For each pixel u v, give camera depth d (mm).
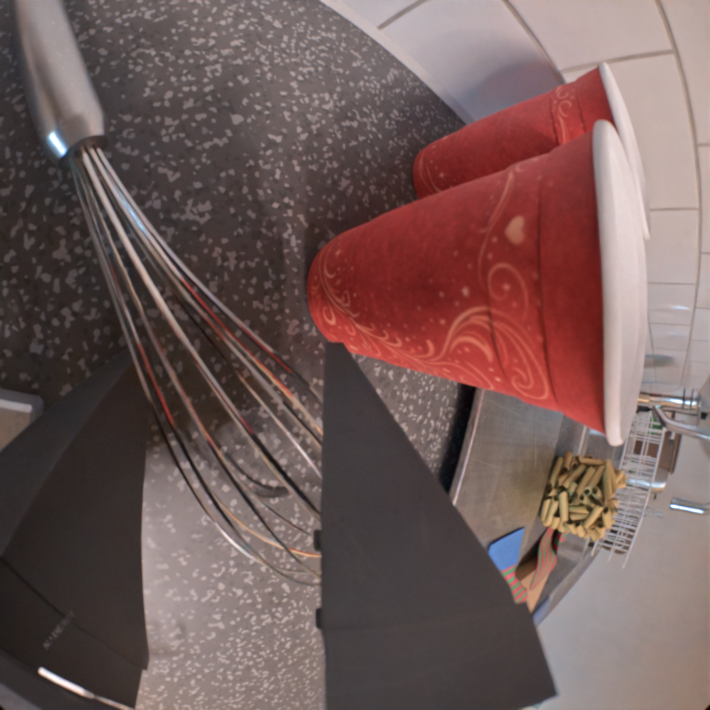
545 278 56
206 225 110
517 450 233
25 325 74
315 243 138
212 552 118
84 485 58
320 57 127
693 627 683
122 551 67
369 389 78
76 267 84
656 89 104
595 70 82
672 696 544
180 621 107
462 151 139
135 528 76
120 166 87
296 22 116
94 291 88
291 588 142
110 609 55
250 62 108
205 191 107
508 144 119
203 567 115
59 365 83
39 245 74
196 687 108
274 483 134
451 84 170
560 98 96
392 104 157
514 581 277
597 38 96
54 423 59
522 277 61
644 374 699
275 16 109
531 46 121
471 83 165
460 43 136
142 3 72
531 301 60
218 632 118
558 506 329
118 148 85
